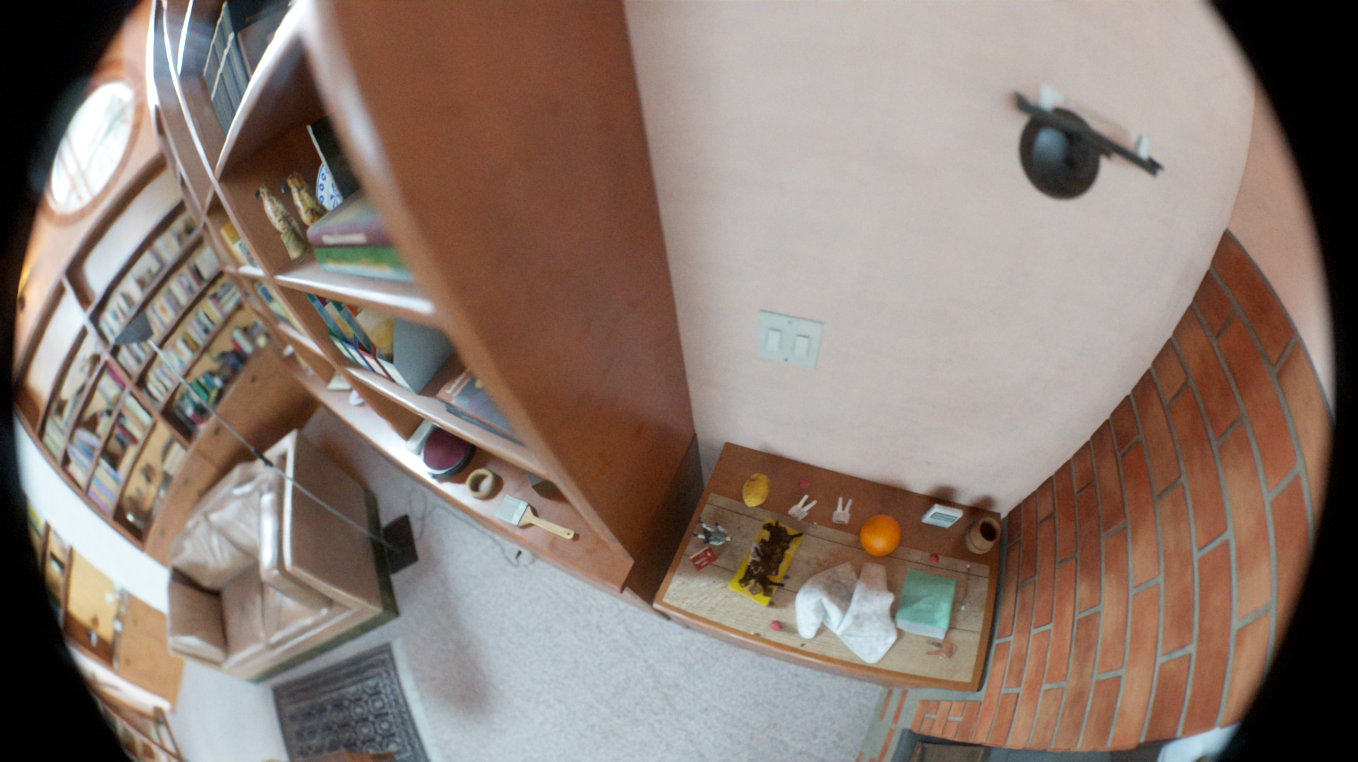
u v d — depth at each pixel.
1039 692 0.370
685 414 0.997
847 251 0.540
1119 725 0.144
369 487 2.024
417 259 0.275
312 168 0.654
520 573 1.642
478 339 0.351
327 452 2.253
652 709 1.221
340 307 0.678
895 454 0.831
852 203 0.481
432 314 0.359
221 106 0.300
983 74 0.268
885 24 0.283
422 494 1.963
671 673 1.313
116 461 0.805
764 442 1.015
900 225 0.470
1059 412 0.529
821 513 0.916
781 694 1.201
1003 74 0.254
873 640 0.694
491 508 1.031
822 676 1.219
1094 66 0.167
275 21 0.215
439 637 1.439
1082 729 0.213
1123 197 0.249
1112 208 0.270
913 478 0.867
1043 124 0.256
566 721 1.199
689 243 0.651
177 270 1.286
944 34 0.258
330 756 0.731
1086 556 0.421
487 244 0.336
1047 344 0.463
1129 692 0.166
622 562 0.903
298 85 0.261
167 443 1.309
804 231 0.547
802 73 0.374
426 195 0.260
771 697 1.200
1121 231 0.278
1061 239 0.349
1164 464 0.280
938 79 0.303
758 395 0.882
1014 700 0.424
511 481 1.082
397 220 0.246
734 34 0.364
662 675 1.311
